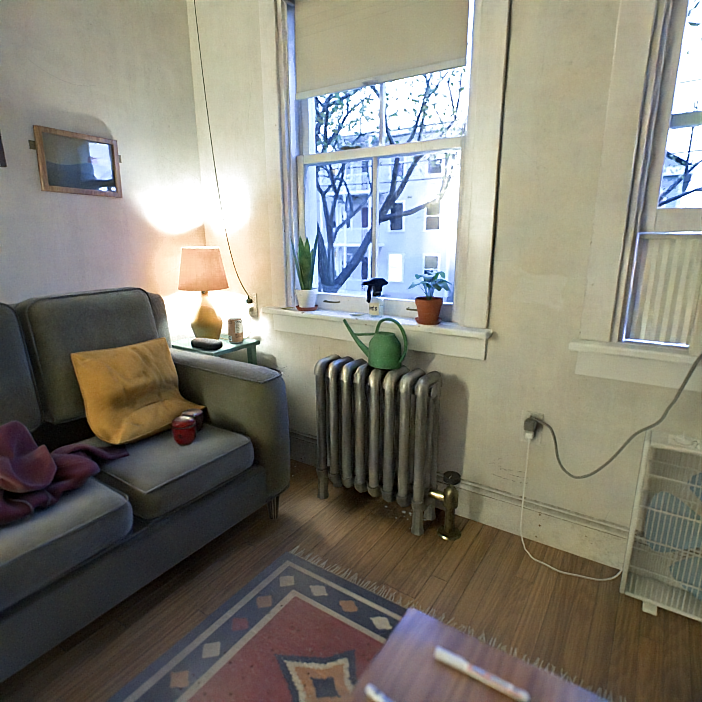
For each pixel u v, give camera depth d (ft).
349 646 4.057
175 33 6.671
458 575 4.912
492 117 4.735
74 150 5.736
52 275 5.755
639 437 4.655
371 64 5.503
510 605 4.514
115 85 6.076
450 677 2.267
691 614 4.293
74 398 5.014
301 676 3.785
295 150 6.413
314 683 3.725
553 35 4.348
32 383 4.783
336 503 6.231
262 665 3.883
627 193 4.237
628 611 4.436
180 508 4.600
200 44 6.771
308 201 6.605
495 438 5.510
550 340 4.933
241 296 7.396
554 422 5.089
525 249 4.881
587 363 4.730
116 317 5.445
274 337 7.181
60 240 5.777
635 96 4.058
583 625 4.281
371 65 5.505
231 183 7.005
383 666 2.326
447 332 5.302
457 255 5.475
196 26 6.741
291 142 6.326
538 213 4.739
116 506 3.984
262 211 6.781
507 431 5.409
